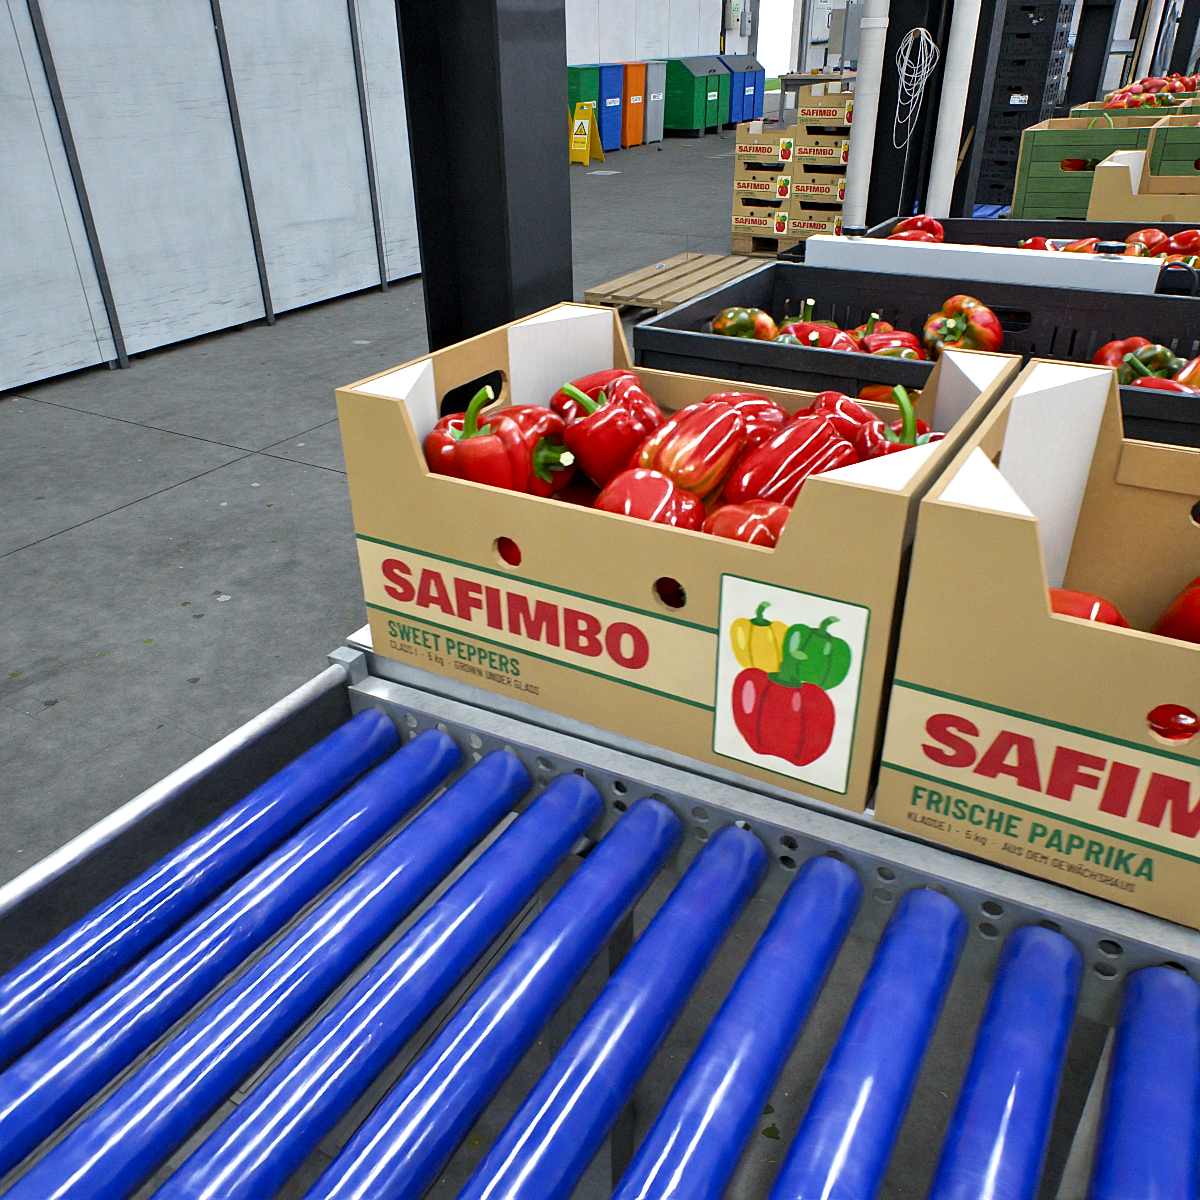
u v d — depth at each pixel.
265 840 0.707
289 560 2.985
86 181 4.391
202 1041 0.542
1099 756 0.545
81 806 2.041
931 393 0.802
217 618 2.692
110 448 3.818
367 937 0.621
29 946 0.644
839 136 6.298
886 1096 0.500
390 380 0.737
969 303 1.237
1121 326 1.224
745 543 0.607
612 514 0.646
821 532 0.572
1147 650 0.508
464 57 2.447
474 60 2.438
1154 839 0.550
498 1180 0.467
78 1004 0.602
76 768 2.147
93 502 3.376
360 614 2.700
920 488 0.561
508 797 0.733
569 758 0.731
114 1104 0.512
